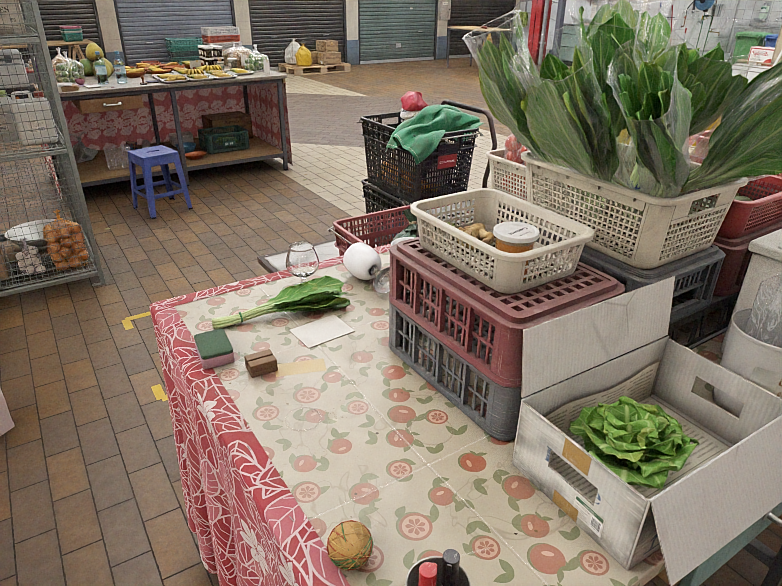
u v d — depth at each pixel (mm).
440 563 684
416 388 1122
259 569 1036
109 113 5265
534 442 881
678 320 1177
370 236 2417
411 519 847
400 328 1253
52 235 3176
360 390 1115
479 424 1022
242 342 1259
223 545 1318
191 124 5688
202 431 1147
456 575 644
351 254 1493
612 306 935
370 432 1011
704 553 746
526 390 883
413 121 2810
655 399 1088
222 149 5232
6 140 3027
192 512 1668
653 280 1075
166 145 5468
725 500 774
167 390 1466
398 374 1162
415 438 999
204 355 1157
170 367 1402
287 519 843
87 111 4300
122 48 9983
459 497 884
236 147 5296
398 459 954
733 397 1035
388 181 3079
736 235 1225
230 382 1133
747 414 947
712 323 1348
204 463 1203
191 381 1137
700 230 1121
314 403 1079
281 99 5094
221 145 5427
